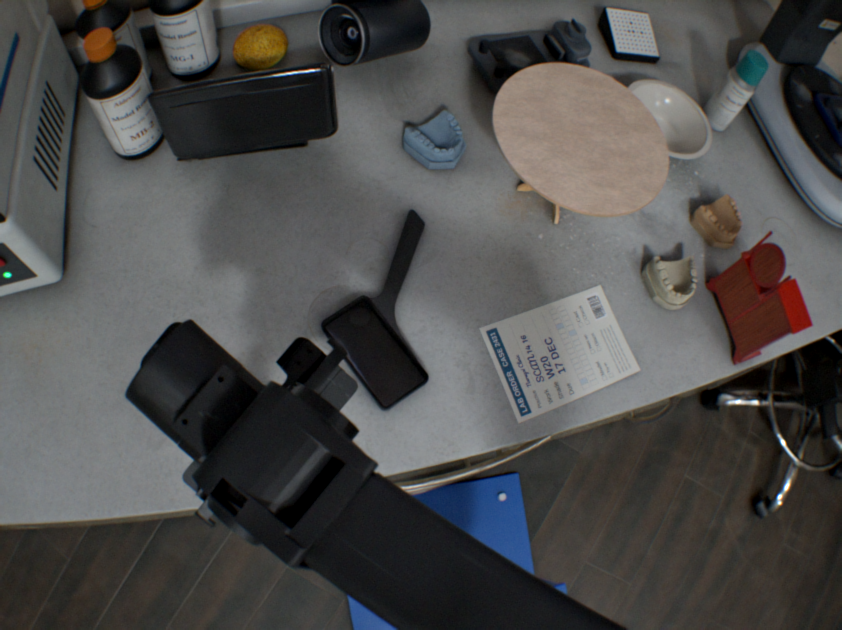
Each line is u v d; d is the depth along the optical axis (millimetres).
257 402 263
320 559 226
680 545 1313
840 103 700
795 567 1290
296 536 227
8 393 539
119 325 582
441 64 741
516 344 611
